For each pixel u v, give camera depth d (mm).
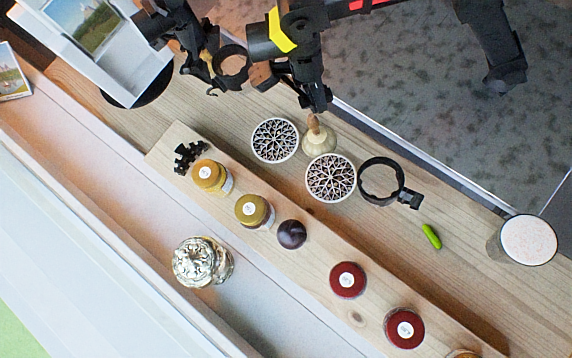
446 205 875
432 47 947
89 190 1026
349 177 900
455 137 876
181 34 862
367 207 906
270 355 832
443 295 825
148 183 1001
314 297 805
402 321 673
